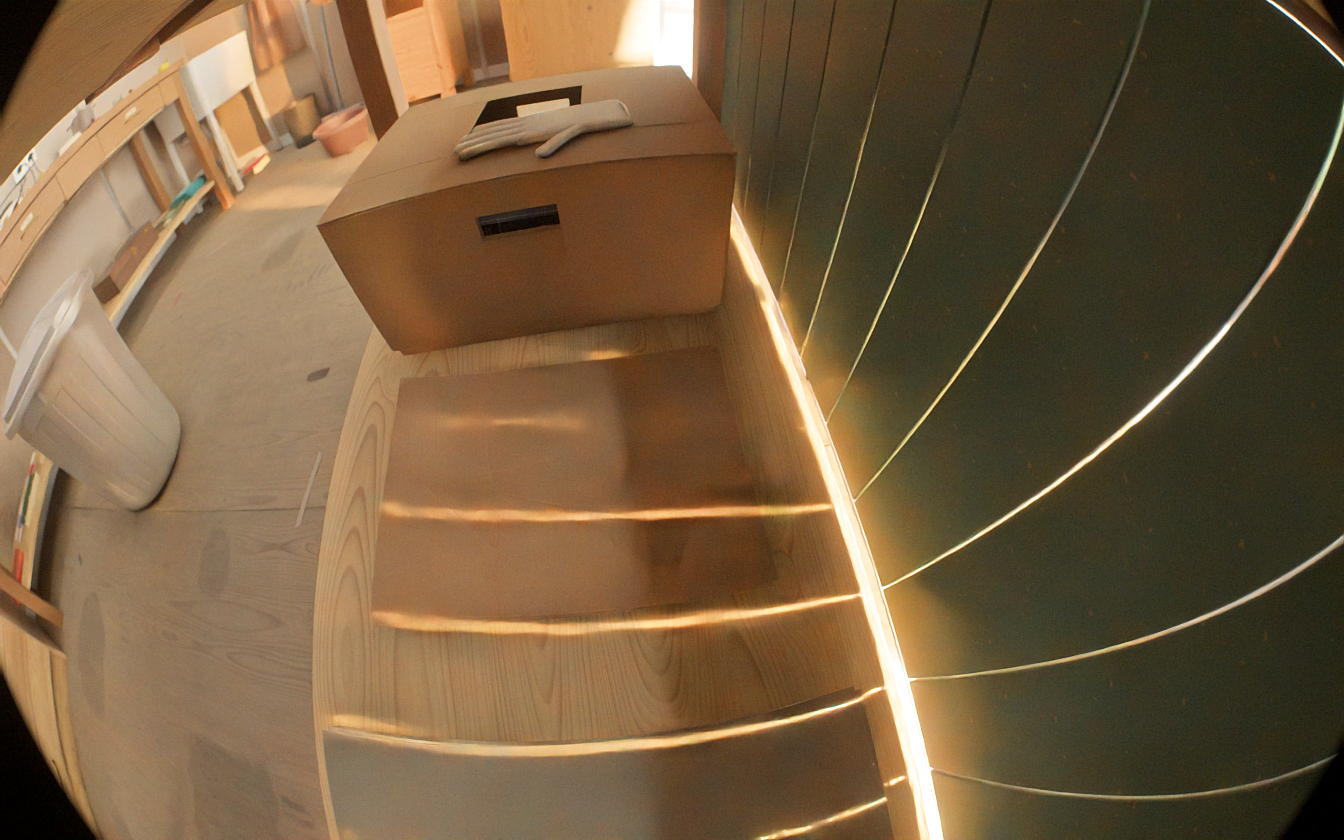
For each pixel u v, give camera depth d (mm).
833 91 351
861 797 265
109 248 817
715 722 339
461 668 353
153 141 957
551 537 426
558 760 286
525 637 378
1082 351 166
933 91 227
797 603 405
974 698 246
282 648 466
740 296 646
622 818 259
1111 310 144
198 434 677
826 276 457
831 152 386
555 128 437
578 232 472
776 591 412
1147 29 73
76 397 290
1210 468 95
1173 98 78
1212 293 89
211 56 912
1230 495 83
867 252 362
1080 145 137
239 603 489
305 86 1589
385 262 438
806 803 266
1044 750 164
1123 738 109
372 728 300
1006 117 177
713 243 519
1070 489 178
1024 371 209
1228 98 52
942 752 274
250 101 1468
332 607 368
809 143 427
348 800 224
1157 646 108
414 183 401
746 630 390
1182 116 78
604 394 527
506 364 567
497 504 443
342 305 911
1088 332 160
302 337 852
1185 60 63
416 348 567
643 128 457
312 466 663
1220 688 63
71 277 271
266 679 426
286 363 805
